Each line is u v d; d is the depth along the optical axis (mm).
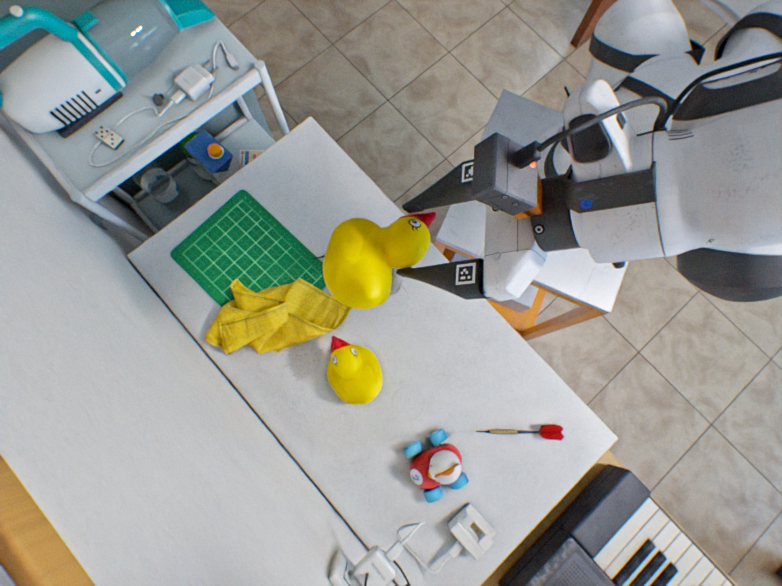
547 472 733
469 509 706
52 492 269
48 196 686
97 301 540
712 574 720
